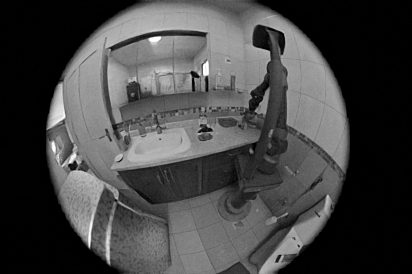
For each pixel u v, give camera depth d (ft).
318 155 0.642
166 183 2.142
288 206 1.341
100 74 0.791
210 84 2.567
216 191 3.645
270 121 0.768
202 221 2.446
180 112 2.809
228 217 2.374
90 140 1.538
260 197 2.918
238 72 2.502
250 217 2.249
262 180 1.257
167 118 2.772
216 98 2.905
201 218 2.563
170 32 0.918
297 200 1.058
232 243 1.452
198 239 1.772
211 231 2.045
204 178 2.526
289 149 1.693
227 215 2.460
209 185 2.898
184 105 2.724
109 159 2.250
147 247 0.629
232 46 1.792
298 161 1.347
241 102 3.281
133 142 2.278
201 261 0.903
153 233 1.142
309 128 0.921
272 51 0.324
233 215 2.414
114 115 1.987
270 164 1.237
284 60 0.822
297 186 1.236
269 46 0.318
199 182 2.594
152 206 2.855
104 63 0.797
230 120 3.345
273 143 1.134
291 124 1.519
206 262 0.851
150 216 1.424
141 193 2.113
